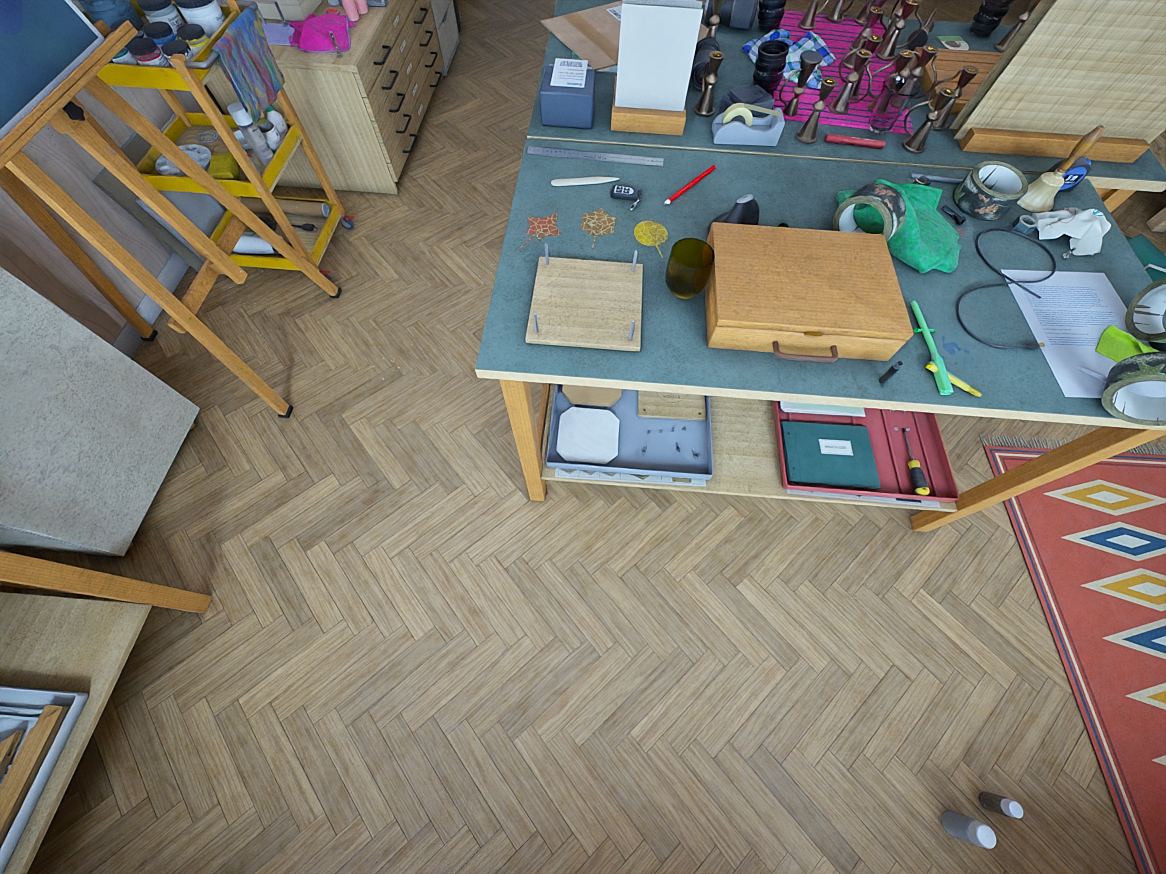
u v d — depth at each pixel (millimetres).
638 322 850
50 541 1195
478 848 1113
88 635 1115
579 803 1156
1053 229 988
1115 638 1355
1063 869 1124
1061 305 914
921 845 1137
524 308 877
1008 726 1254
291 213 1918
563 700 1254
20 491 1078
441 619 1336
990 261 965
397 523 1457
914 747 1227
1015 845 1142
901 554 1455
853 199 901
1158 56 958
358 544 1425
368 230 2028
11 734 1021
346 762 1181
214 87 1785
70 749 1015
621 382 816
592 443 1357
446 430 1607
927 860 1124
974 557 1456
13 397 1051
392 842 1114
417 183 2174
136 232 1700
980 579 1427
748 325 787
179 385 1658
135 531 1360
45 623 1124
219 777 1161
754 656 1314
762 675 1294
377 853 1104
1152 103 1036
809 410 1418
